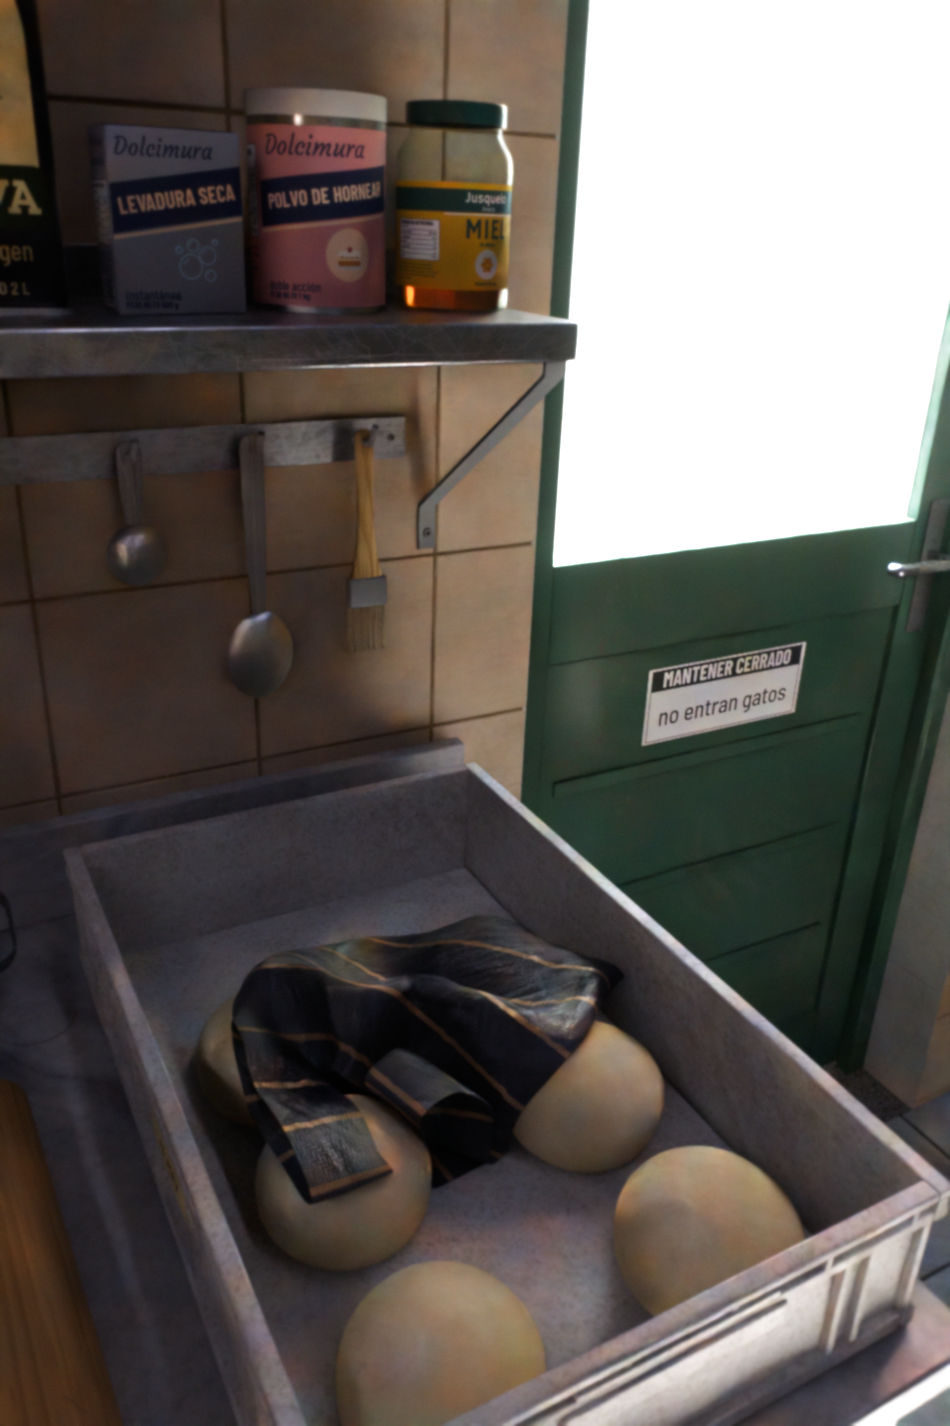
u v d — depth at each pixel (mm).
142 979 973
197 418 994
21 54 707
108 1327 687
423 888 1119
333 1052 792
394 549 1138
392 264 1013
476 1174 791
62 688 1027
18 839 1020
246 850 1026
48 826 1032
